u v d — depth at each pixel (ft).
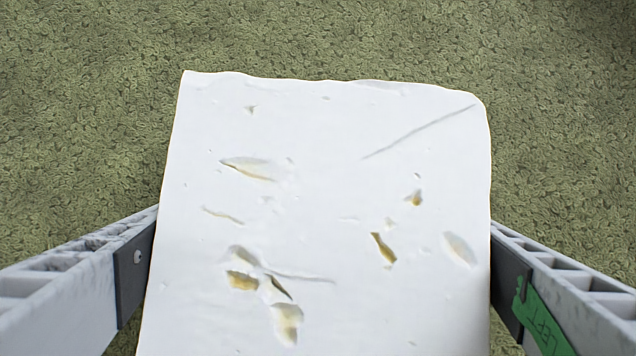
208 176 0.334
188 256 0.321
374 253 0.321
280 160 0.337
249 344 0.308
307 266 0.319
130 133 0.455
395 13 0.480
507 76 0.463
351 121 0.342
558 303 0.244
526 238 0.329
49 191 0.443
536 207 0.433
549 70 0.464
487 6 0.481
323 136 0.340
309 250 0.322
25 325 0.189
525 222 0.430
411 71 0.466
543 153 0.445
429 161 0.334
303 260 0.320
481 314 0.311
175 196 0.331
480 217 0.326
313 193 0.331
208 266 0.320
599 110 0.454
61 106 0.462
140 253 0.302
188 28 0.480
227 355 0.307
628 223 0.429
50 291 0.209
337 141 0.339
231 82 0.352
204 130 0.342
